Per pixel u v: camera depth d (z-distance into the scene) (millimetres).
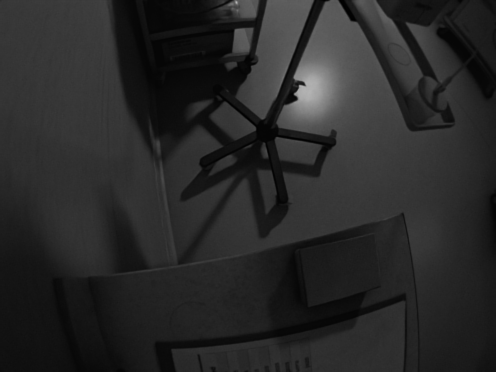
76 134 370
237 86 1394
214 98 1323
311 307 320
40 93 254
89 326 261
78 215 342
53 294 226
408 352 311
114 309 298
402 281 336
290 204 1279
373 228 350
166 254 1062
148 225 832
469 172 1442
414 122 416
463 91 1619
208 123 1334
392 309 321
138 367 282
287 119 1376
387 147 1400
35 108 243
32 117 236
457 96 1590
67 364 198
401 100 409
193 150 1297
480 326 1200
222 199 1257
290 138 1226
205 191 1259
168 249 1122
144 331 296
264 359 296
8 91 183
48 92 275
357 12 448
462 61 1723
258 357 296
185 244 1198
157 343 291
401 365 302
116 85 645
